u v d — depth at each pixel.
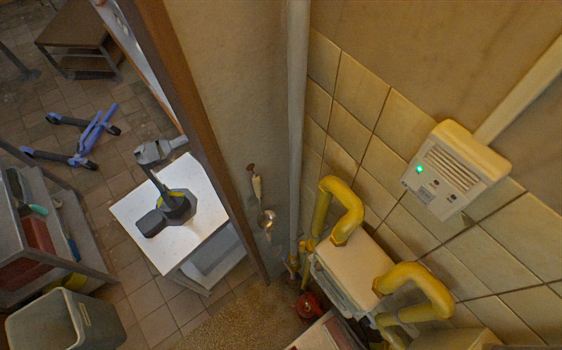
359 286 0.583
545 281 0.350
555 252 0.318
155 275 2.028
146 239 1.352
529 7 0.224
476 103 0.300
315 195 0.863
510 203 0.333
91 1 2.045
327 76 0.487
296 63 0.429
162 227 1.372
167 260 1.303
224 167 0.626
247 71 0.491
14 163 2.490
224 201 0.840
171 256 1.312
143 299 1.948
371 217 0.639
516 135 0.285
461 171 0.319
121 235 2.171
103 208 2.282
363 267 0.602
